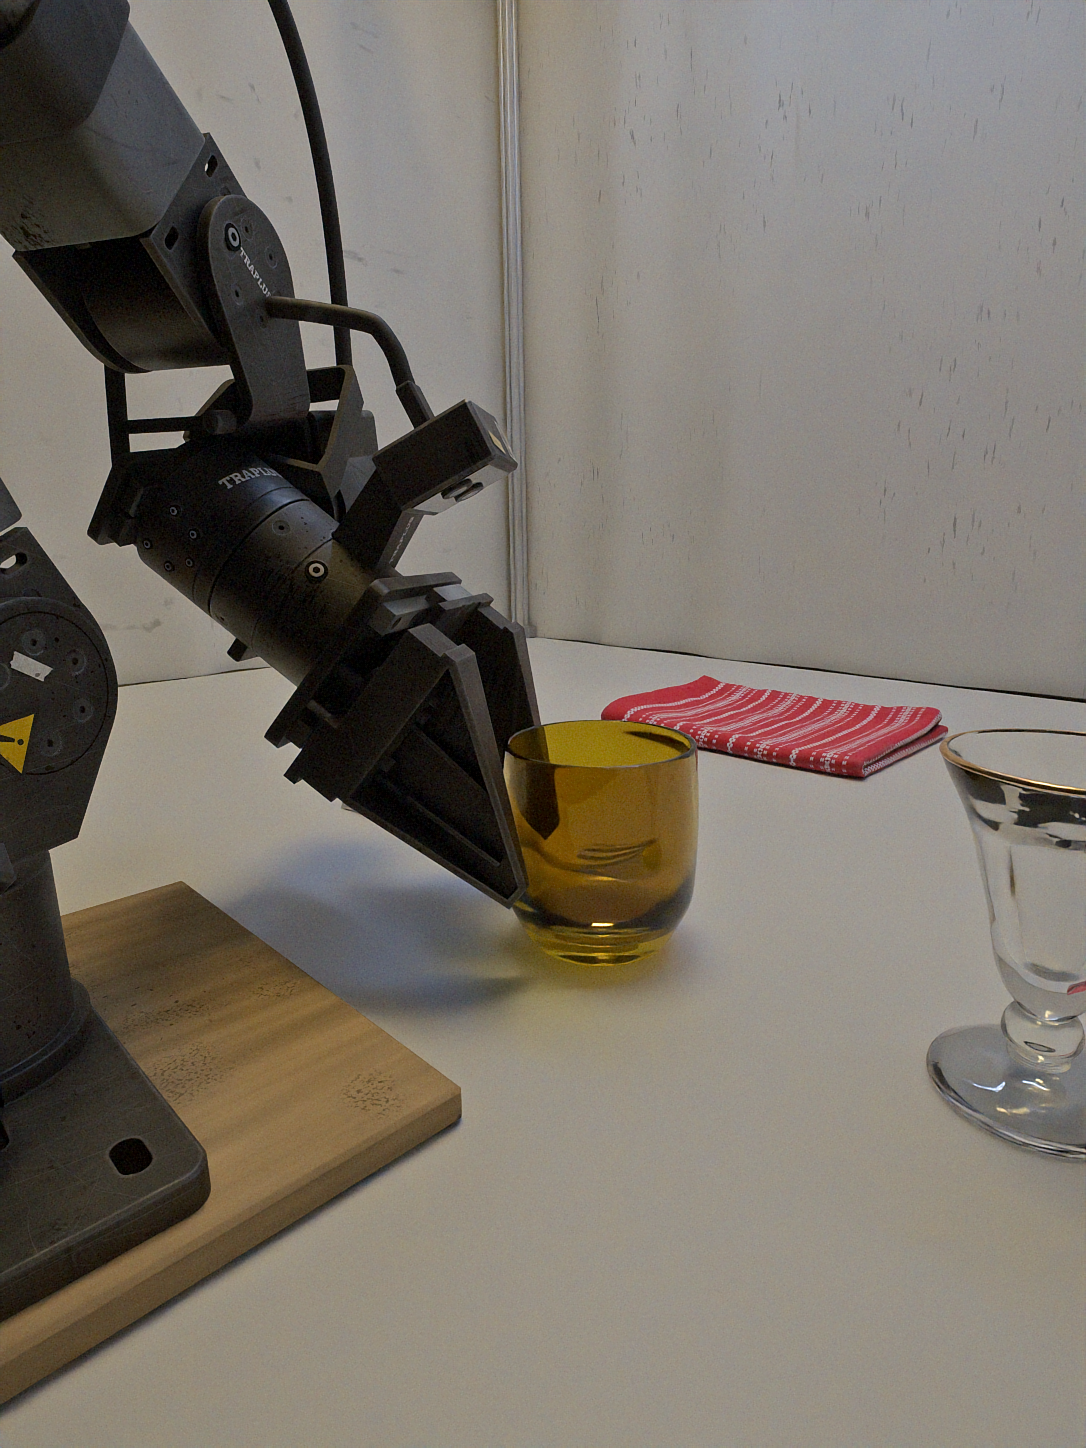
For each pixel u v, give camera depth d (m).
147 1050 0.256
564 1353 0.172
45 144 0.234
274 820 0.493
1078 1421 0.158
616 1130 0.236
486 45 1.141
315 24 0.973
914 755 0.616
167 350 0.295
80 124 0.229
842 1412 0.160
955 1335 0.175
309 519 0.316
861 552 0.928
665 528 1.126
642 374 1.098
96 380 0.877
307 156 0.992
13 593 0.215
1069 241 0.749
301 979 0.295
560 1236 0.201
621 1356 0.172
